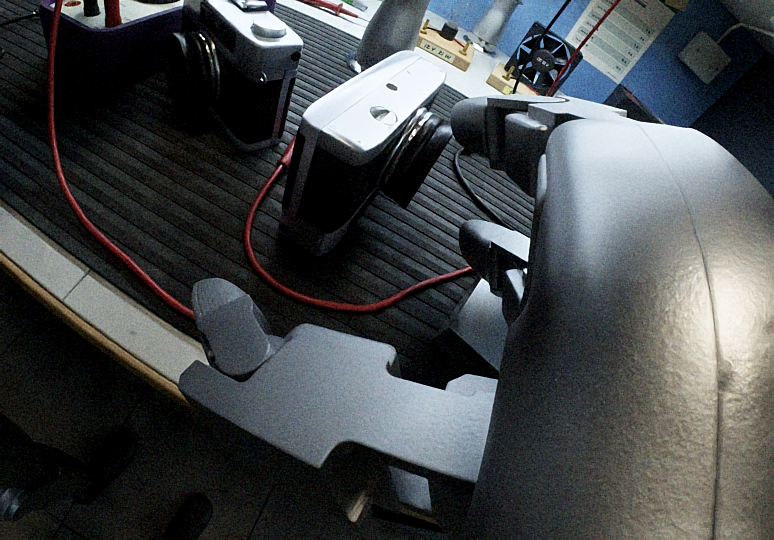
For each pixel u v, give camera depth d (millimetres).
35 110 153
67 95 168
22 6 195
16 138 140
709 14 373
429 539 815
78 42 152
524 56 418
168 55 177
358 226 199
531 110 89
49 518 514
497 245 138
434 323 183
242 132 185
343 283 176
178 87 187
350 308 166
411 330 176
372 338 166
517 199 281
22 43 174
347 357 59
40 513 510
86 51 155
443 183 252
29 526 485
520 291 116
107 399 707
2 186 125
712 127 446
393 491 52
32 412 607
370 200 201
